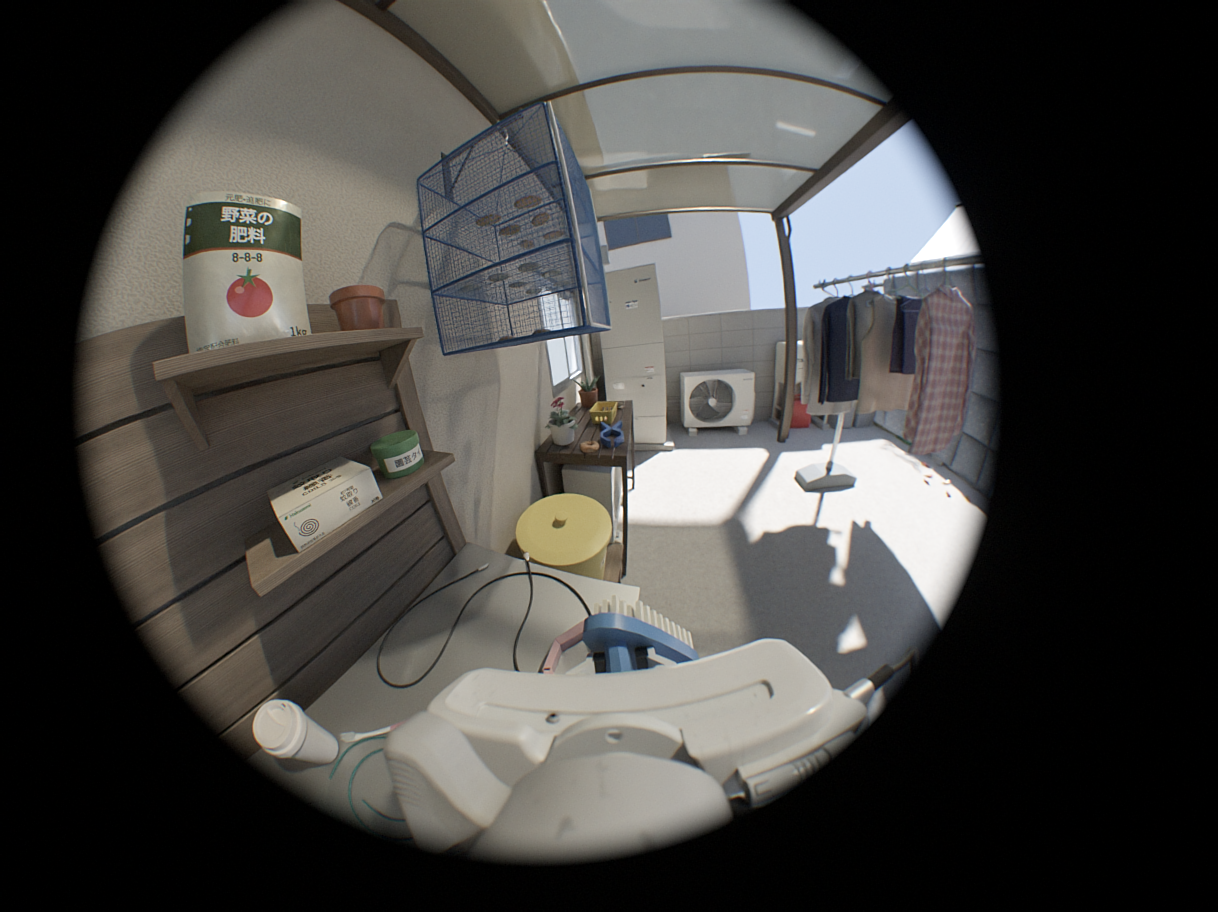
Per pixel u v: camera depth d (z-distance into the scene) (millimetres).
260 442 226
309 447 293
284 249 198
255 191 187
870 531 619
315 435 303
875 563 458
